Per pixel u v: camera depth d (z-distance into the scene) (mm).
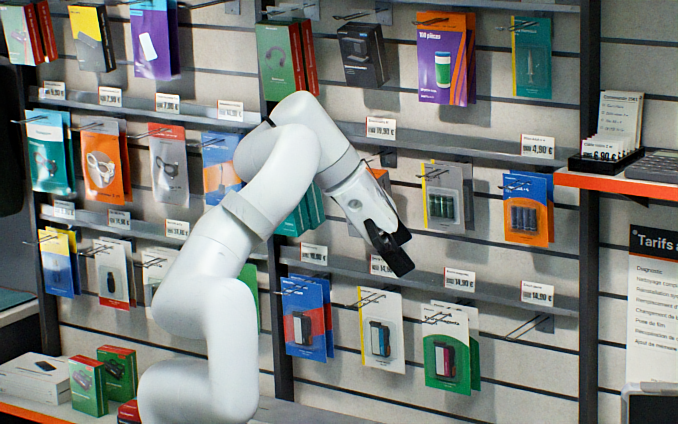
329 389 3112
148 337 3386
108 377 3275
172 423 2041
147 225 3267
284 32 2799
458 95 2684
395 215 2253
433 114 2804
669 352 2636
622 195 2505
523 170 2721
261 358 3202
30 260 3601
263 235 2065
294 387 3167
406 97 2830
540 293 2730
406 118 2842
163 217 3270
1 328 3485
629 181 2414
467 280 2815
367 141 2867
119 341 3444
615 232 2643
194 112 3111
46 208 3441
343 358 3070
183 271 2017
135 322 3398
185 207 3225
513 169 2733
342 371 3080
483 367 2875
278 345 3108
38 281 3492
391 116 2860
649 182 2400
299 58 2828
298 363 3144
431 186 2756
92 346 3501
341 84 2910
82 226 3378
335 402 3111
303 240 3058
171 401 2005
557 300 2714
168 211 3257
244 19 3011
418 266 2907
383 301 2918
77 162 3384
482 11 2693
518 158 2685
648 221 2601
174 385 2003
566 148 2630
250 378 1983
